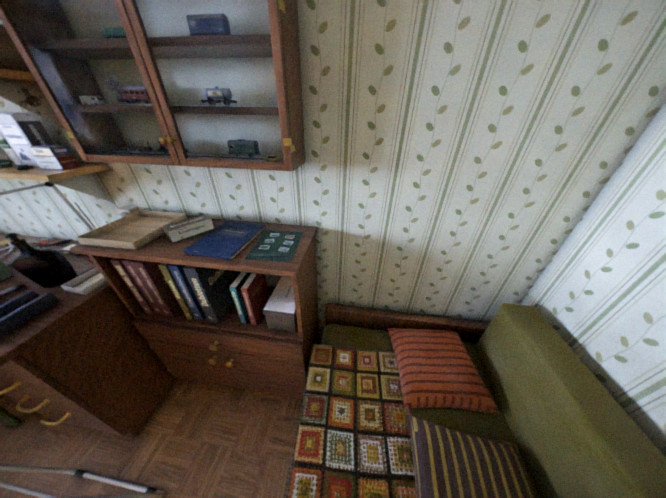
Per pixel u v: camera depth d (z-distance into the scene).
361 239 0.880
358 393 0.802
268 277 1.065
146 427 1.056
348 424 0.721
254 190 0.831
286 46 0.493
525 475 0.568
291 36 0.517
